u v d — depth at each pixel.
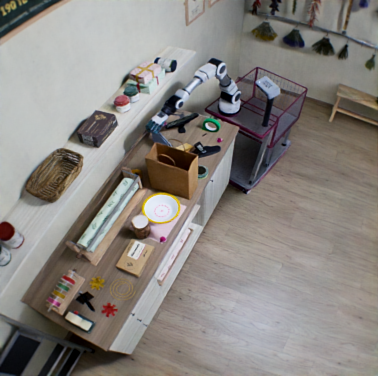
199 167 2.121
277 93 2.061
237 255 2.750
